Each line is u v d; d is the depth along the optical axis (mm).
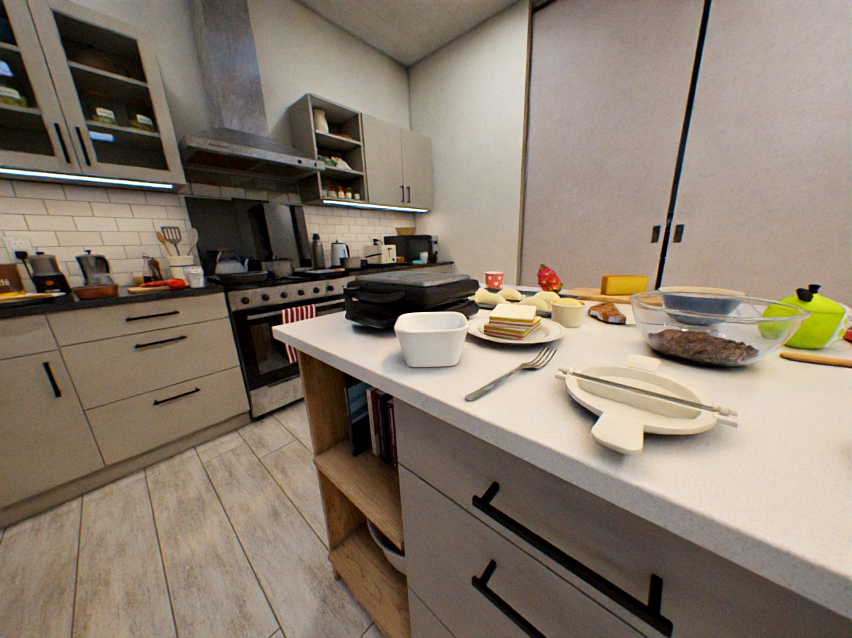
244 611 876
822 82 1457
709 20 1655
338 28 2390
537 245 2581
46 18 1178
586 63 2069
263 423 1816
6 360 1080
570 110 2195
